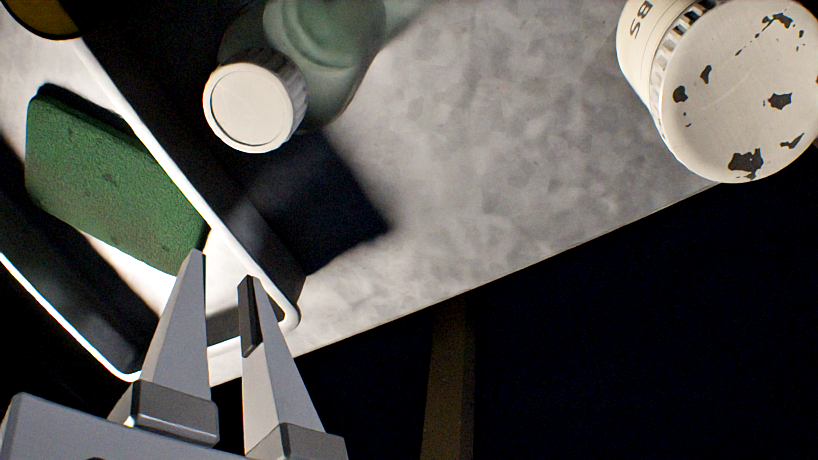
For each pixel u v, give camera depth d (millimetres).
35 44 280
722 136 196
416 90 285
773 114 187
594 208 316
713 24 171
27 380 935
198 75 292
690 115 193
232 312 388
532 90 278
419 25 264
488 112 288
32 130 308
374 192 327
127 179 323
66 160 320
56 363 832
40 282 363
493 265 350
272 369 148
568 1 248
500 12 255
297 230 350
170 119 290
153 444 91
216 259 367
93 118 305
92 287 403
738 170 203
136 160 314
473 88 281
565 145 294
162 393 108
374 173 319
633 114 278
